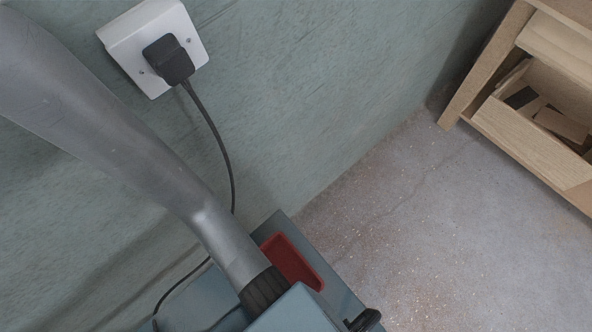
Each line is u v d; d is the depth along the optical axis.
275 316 0.082
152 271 0.817
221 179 0.715
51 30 0.292
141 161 0.333
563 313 1.183
